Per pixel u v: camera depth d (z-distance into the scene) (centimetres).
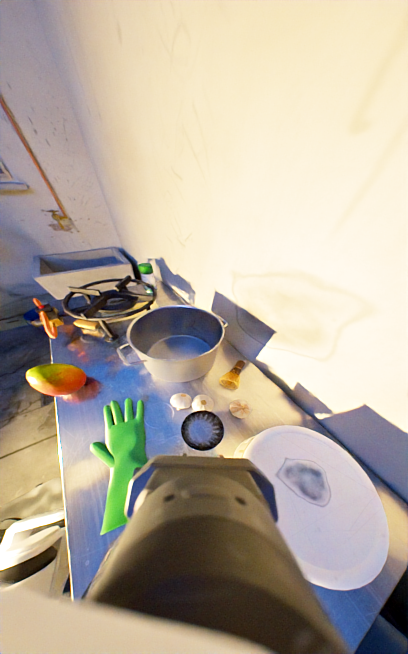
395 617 63.4
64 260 143.3
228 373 51.2
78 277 120.2
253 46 22.4
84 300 83.9
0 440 103.7
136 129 52.7
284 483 24.5
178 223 58.4
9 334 168.7
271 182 28.4
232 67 25.4
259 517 7.9
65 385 42.9
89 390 50.0
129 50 40.1
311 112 21.0
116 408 45.5
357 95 17.7
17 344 159.6
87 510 32.5
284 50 20.4
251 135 27.5
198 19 26.0
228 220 39.7
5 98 82.7
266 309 43.2
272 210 30.4
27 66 79.2
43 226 124.7
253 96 24.9
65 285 120.8
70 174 110.8
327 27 17.3
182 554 5.4
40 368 41.4
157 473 13.8
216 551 5.5
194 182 43.0
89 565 28.0
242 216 36.1
